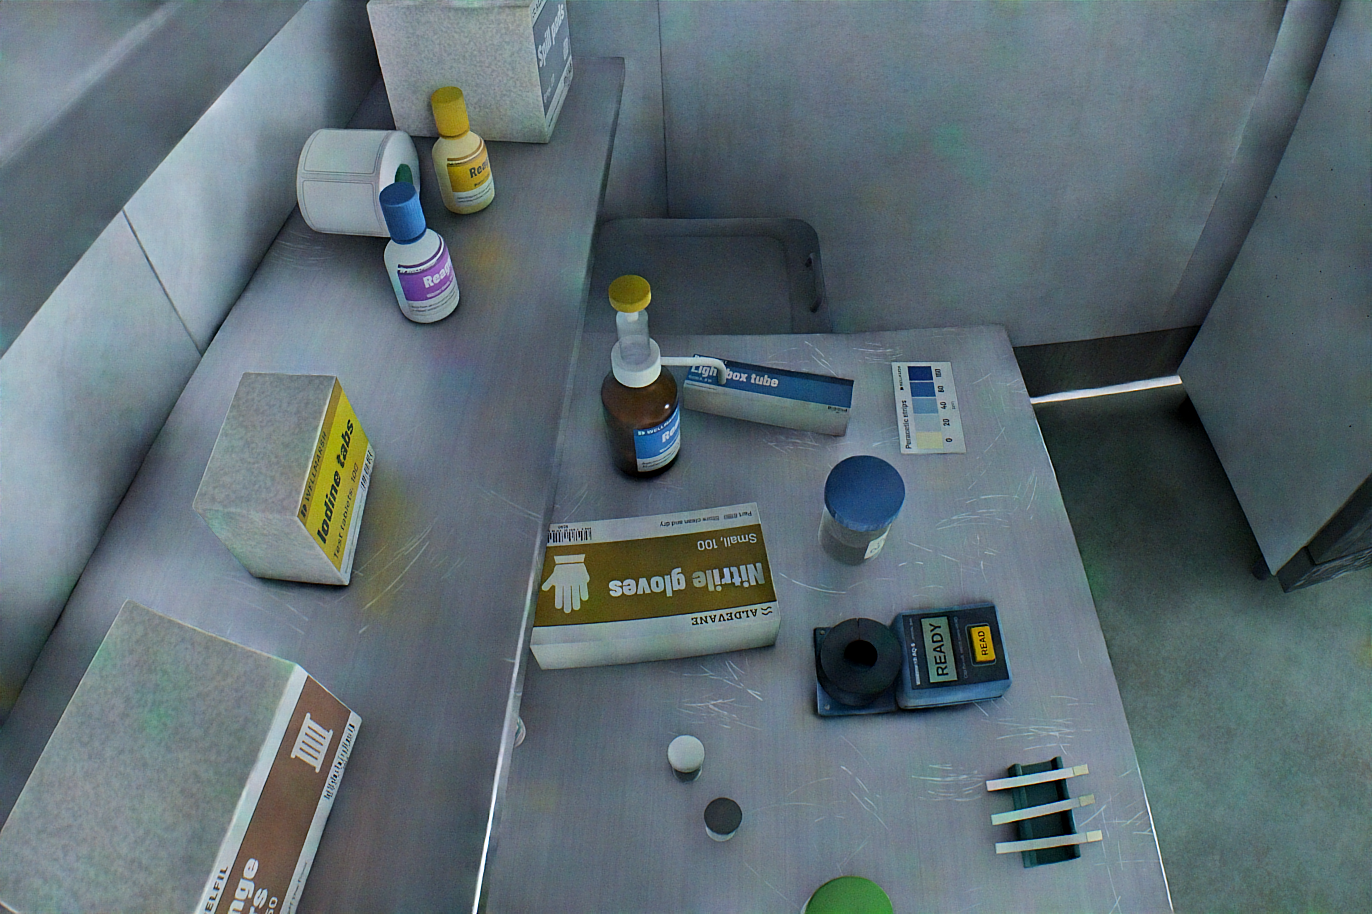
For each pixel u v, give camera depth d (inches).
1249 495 47.60
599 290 48.12
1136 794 15.70
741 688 21.63
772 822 17.27
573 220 20.44
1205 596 45.25
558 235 19.93
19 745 7.58
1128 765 16.67
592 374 35.10
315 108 23.12
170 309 15.35
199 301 16.47
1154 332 61.06
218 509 10.14
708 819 15.82
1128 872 13.50
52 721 8.13
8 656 8.62
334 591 11.27
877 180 54.41
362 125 24.78
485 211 20.87
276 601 10.97
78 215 3.26
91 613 10.11
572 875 15.95
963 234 56.40
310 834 7.18
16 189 2.87
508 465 13.86
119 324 13.59
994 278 58.47
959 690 19.34
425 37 22.36
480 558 12.04
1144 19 47.15
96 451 12.23
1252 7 46.04
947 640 20.92
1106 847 14.44
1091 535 52.80
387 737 9.00
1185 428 60.02
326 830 7.52
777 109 52.15
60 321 11.95
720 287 47.73
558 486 29.67
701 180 55.35
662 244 51.57
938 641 20.94
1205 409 56.29
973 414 31.18
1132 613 45.79
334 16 24.62
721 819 15.79
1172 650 42.13
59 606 10.16
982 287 58.99
